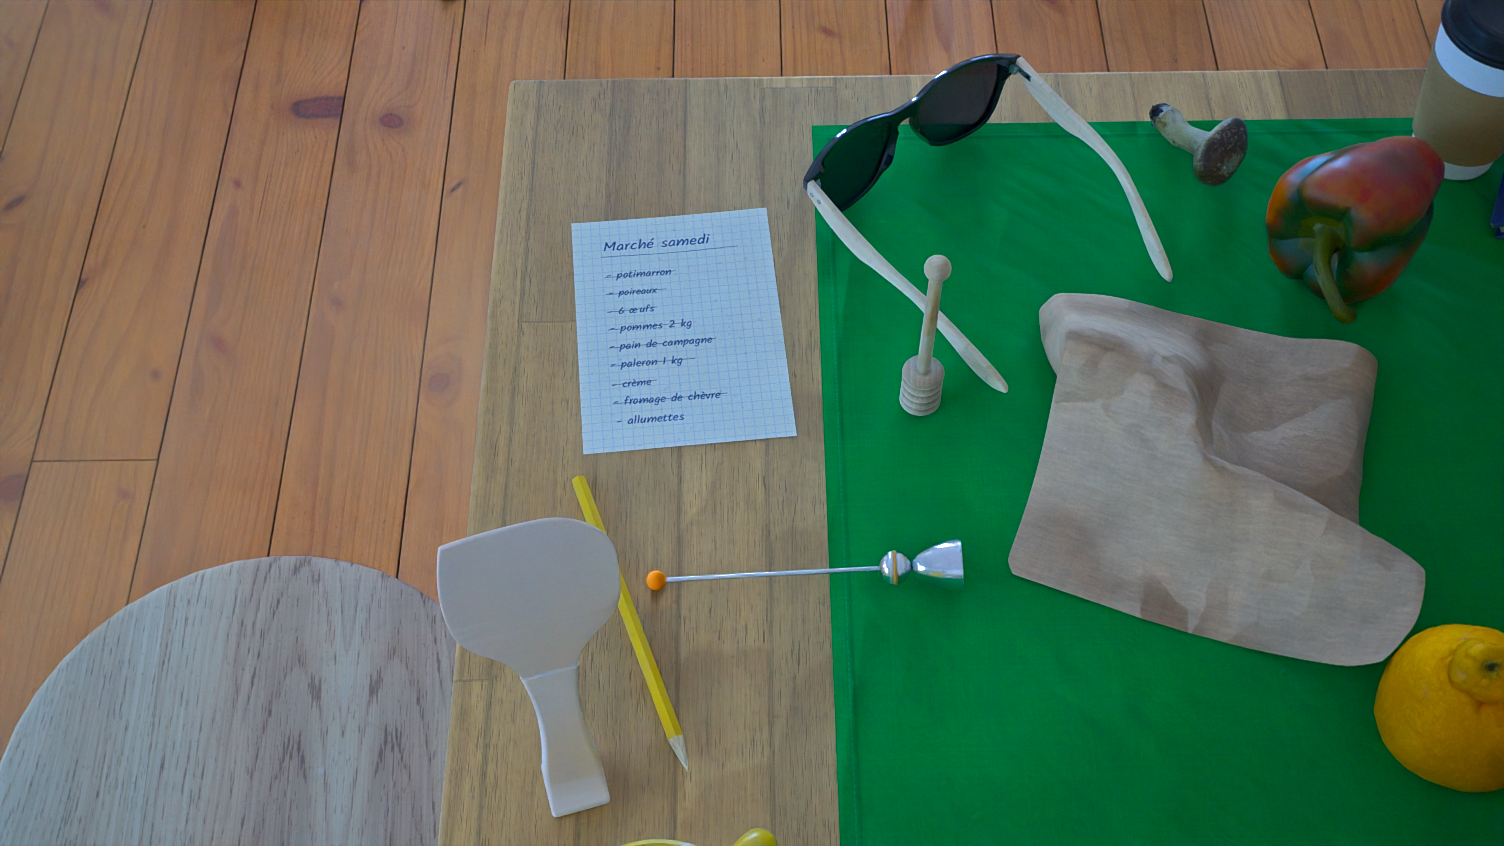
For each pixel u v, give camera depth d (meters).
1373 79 0.995
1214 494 0.788
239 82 2.268
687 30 2.307
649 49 2.288
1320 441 0.837
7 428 1.964
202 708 1.062
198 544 1.877
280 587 1.105
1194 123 0.975
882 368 0.884
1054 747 0.768
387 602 1.098
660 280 0.919
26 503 1.909
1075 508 0.830
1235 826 0.747
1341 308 0.863
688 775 0.764
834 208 0.889
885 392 0.876
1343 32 2.290
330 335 2.032
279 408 1.975
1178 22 2.304
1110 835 0.745
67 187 2.166
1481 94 0.884
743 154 0.968
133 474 1.928
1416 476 0.844
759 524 0.835
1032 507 0.834
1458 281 0.911
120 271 2.089
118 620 1.093
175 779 1.036
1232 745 0.767
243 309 2.055
